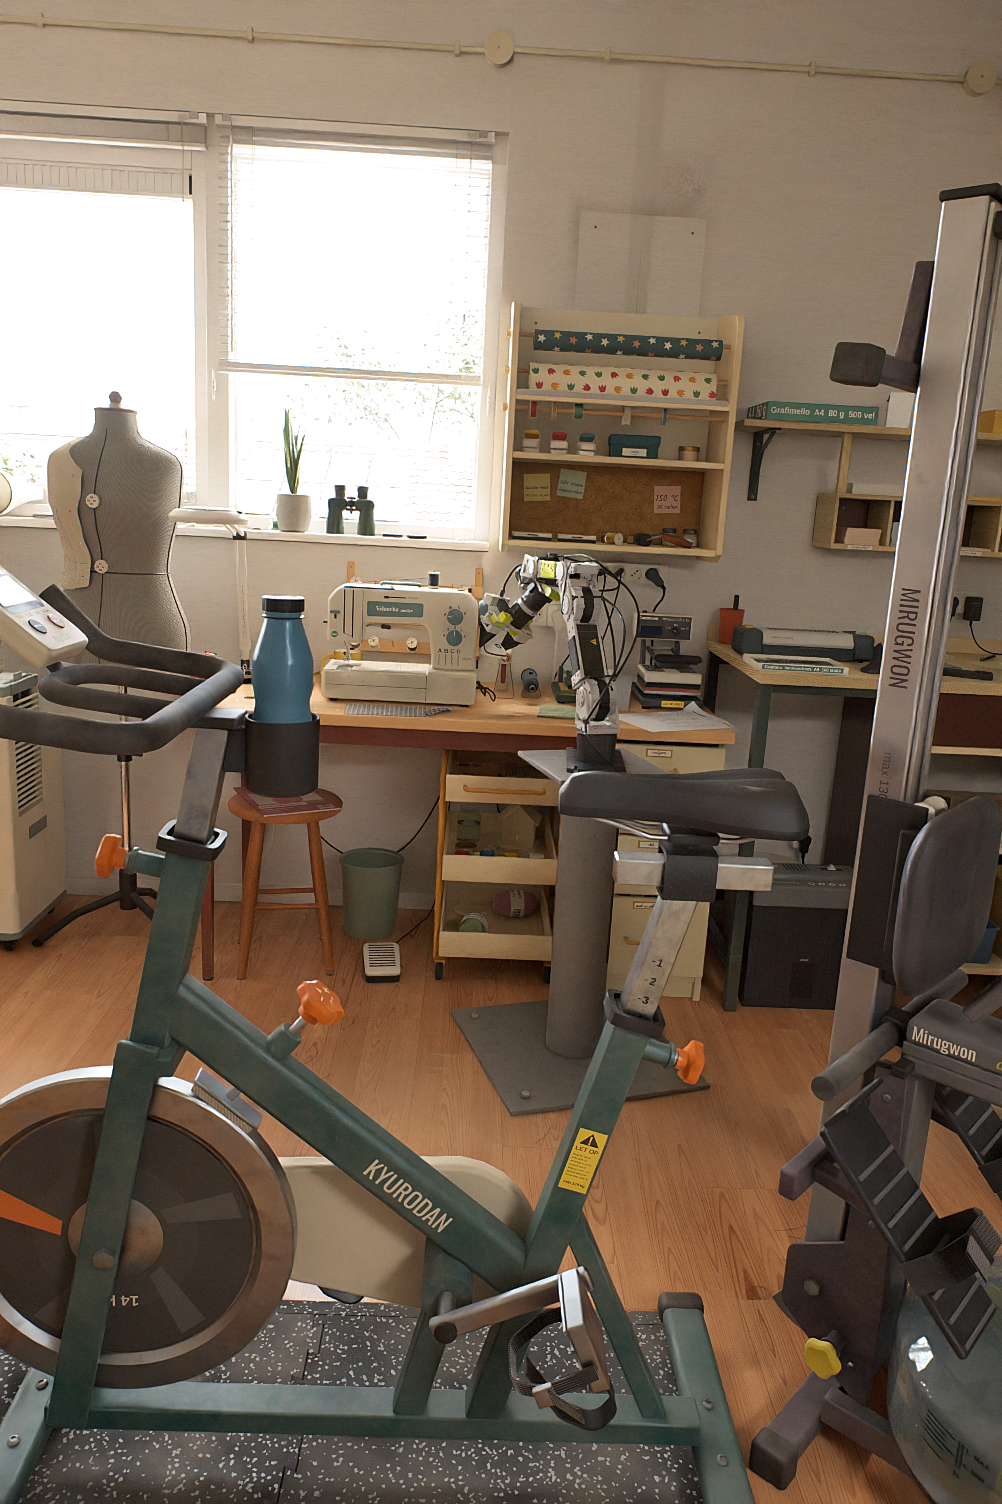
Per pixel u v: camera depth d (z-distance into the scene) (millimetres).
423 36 2853
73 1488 1365
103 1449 1422
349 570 3129
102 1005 2648
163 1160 1322
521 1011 2709
